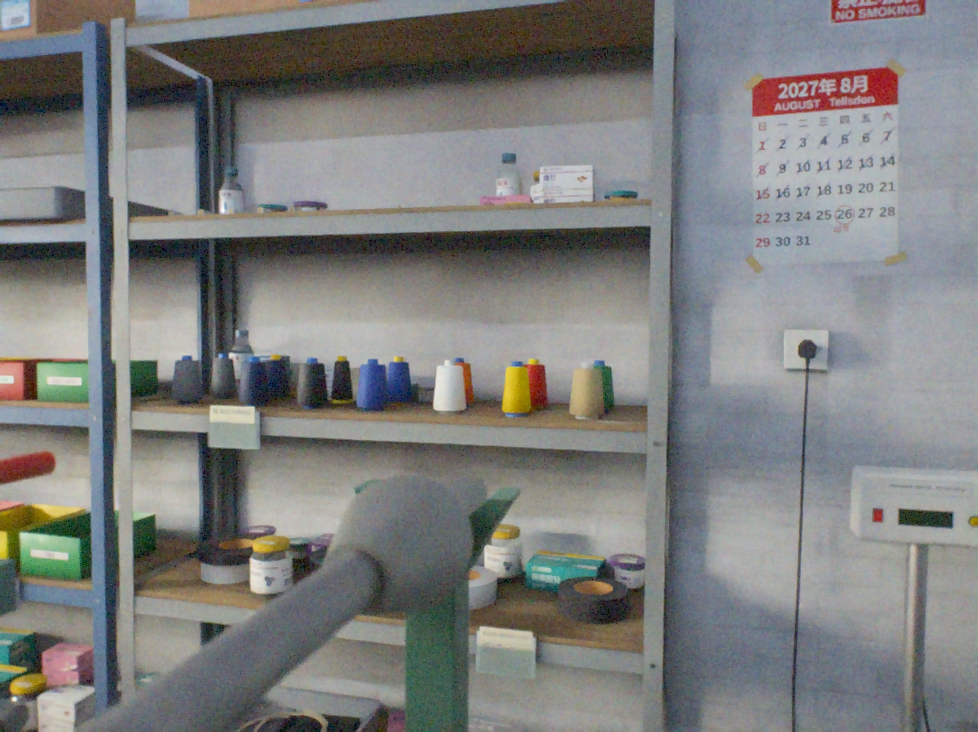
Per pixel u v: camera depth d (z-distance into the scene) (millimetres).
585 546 1870
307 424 1592
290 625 343
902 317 1668
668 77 1374
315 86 1976
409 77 1910
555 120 1843
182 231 1648
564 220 1436
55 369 1788
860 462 1703
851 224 1685
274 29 1571
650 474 1413
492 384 1912
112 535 1757
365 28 1653
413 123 1935
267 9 1580
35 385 1839
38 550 1818
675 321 1792
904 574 1690
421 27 1645
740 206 1744
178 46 1767
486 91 1883
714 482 1785
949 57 1623
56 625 2291
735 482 1773
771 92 1715
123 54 1663
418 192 1940
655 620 1422
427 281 1944
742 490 1770
